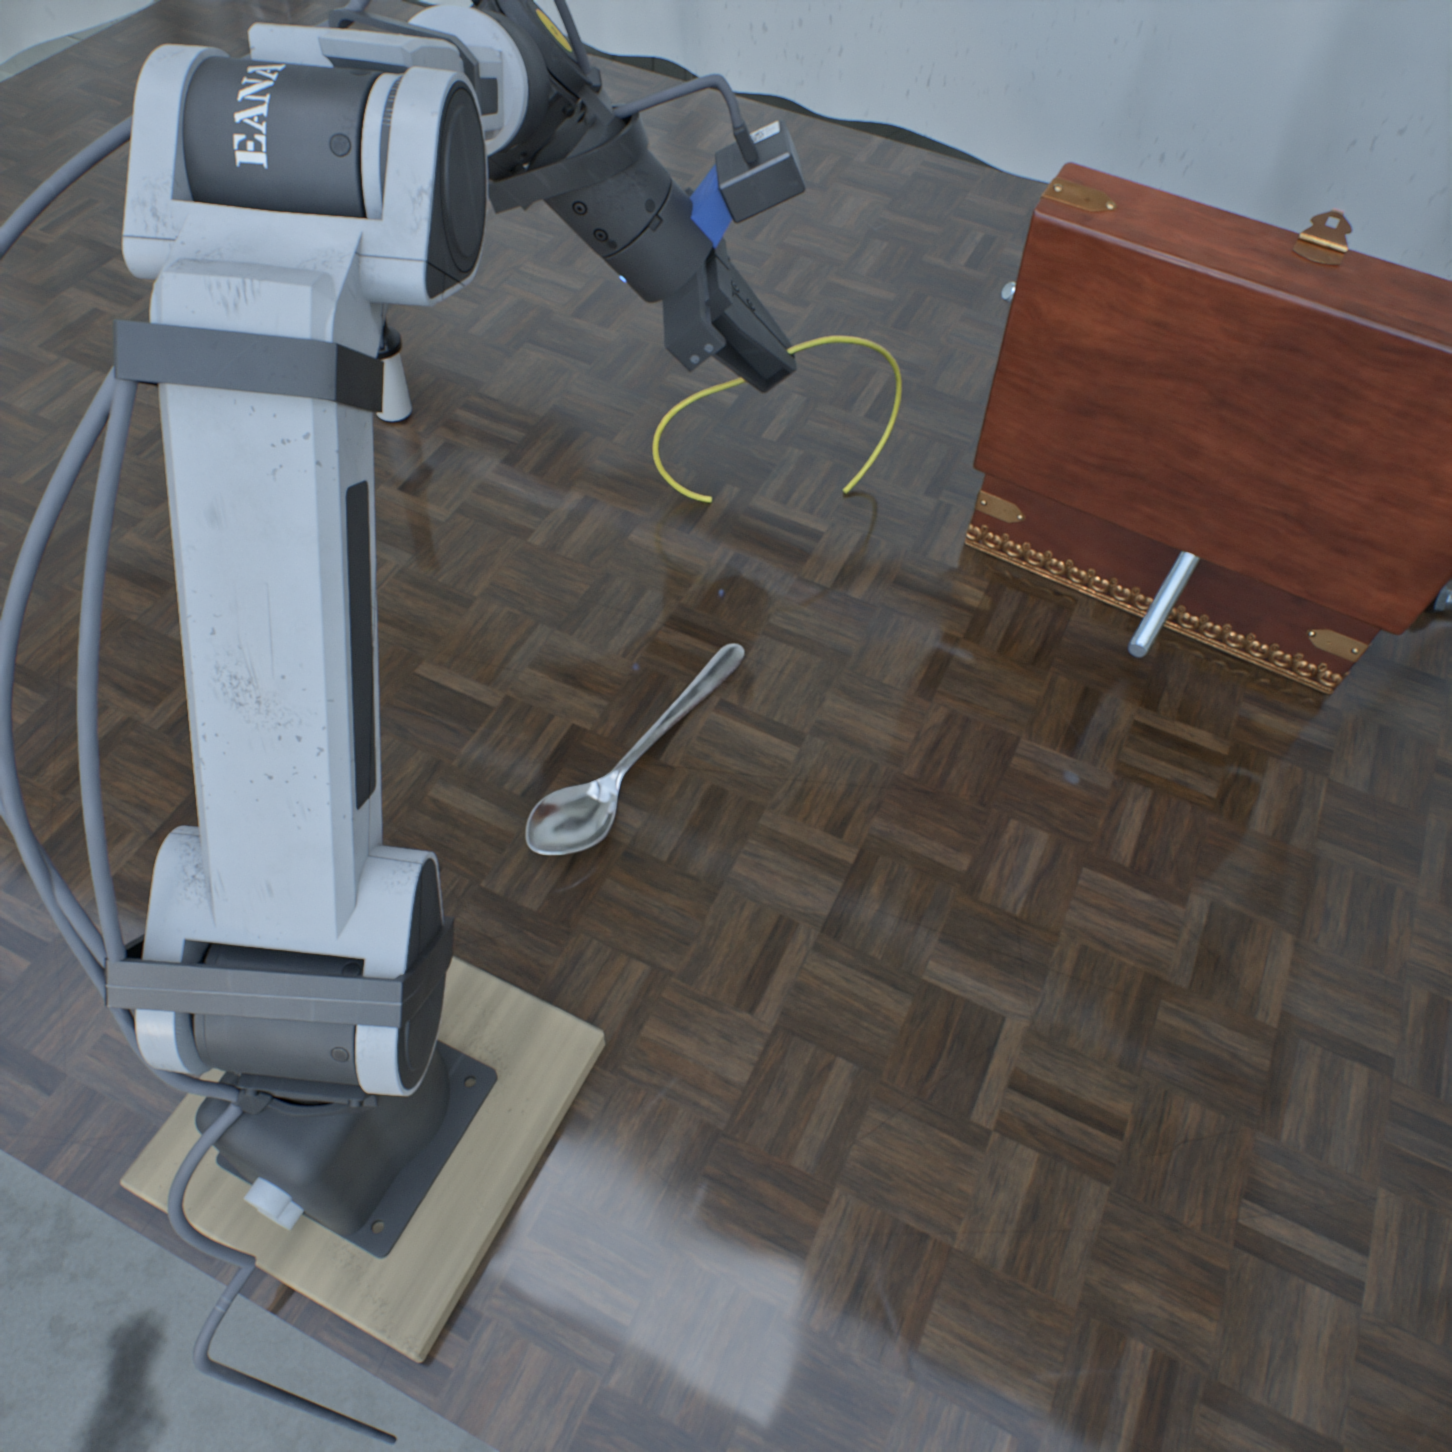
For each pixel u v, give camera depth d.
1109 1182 0.530
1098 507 0.641
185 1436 1.196
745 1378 0.475
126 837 0.610
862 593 0.742
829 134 1.095
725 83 0.568
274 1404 1.216
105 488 0.325
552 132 0.567
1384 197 0.969
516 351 0.873
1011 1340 0.489
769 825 0.635
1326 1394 0.483
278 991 0.380
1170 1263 0.510
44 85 1.075
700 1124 0.536
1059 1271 0.506
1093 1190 0.527
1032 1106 0.549
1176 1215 0.522
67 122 1.038
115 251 0.924
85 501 0.756
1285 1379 0.485
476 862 0.612
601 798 0.637
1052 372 0.584
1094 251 0.519
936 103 1.074
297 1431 1.203
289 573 0.341
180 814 0.620
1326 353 0.501
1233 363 0.528
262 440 0.326
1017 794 0.655
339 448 0.333
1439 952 0.609
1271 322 0.502
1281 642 0.700
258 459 0.328
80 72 1.093
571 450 0.810
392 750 0.651
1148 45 0.954
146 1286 1.276
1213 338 0.523
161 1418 1.204
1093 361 0.566
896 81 1.082
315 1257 0.478
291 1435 1.201
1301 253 0.501
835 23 1.050
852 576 0.751
